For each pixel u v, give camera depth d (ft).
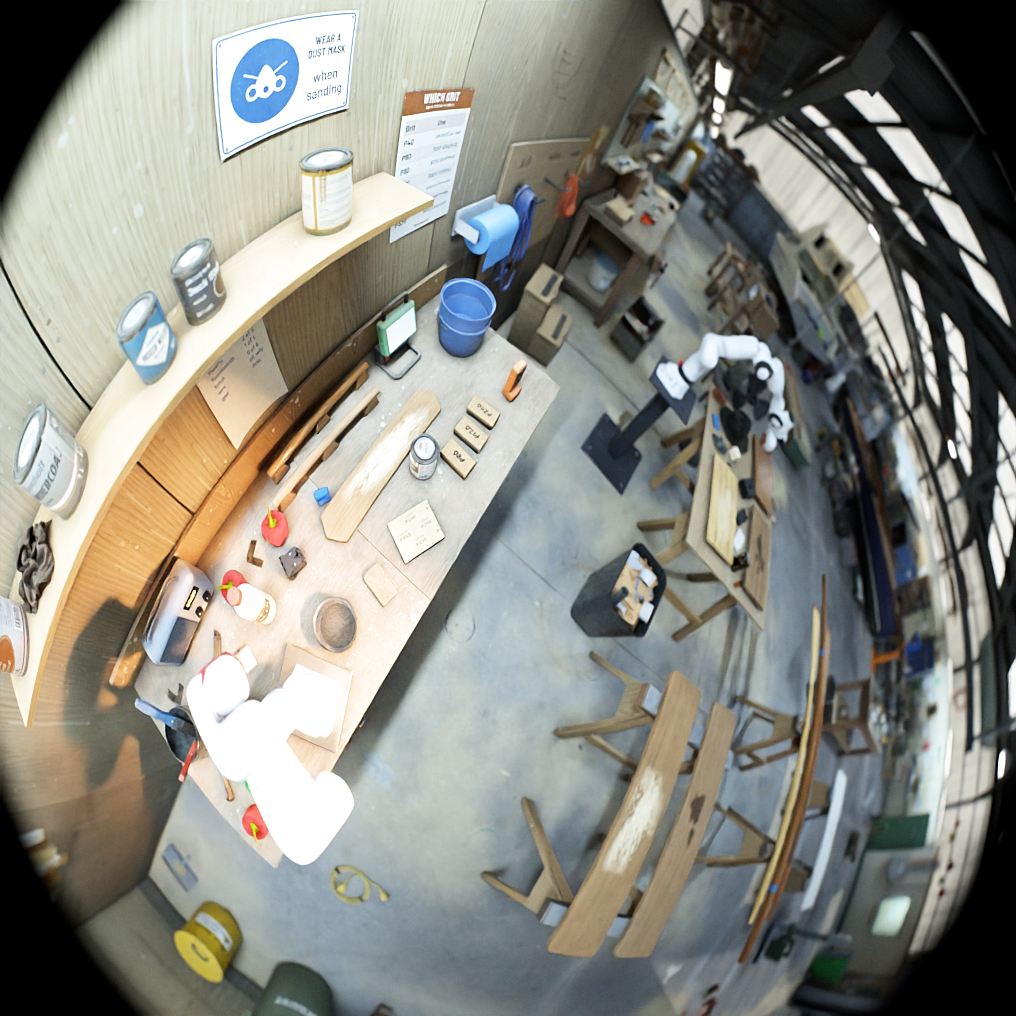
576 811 5.097
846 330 21.061
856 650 11.460
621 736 5.893
